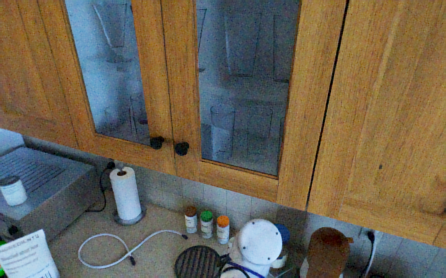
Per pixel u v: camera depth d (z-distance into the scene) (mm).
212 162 716
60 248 1164
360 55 479
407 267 1015
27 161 1355
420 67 456
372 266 1071
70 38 705
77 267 1090
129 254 1135
